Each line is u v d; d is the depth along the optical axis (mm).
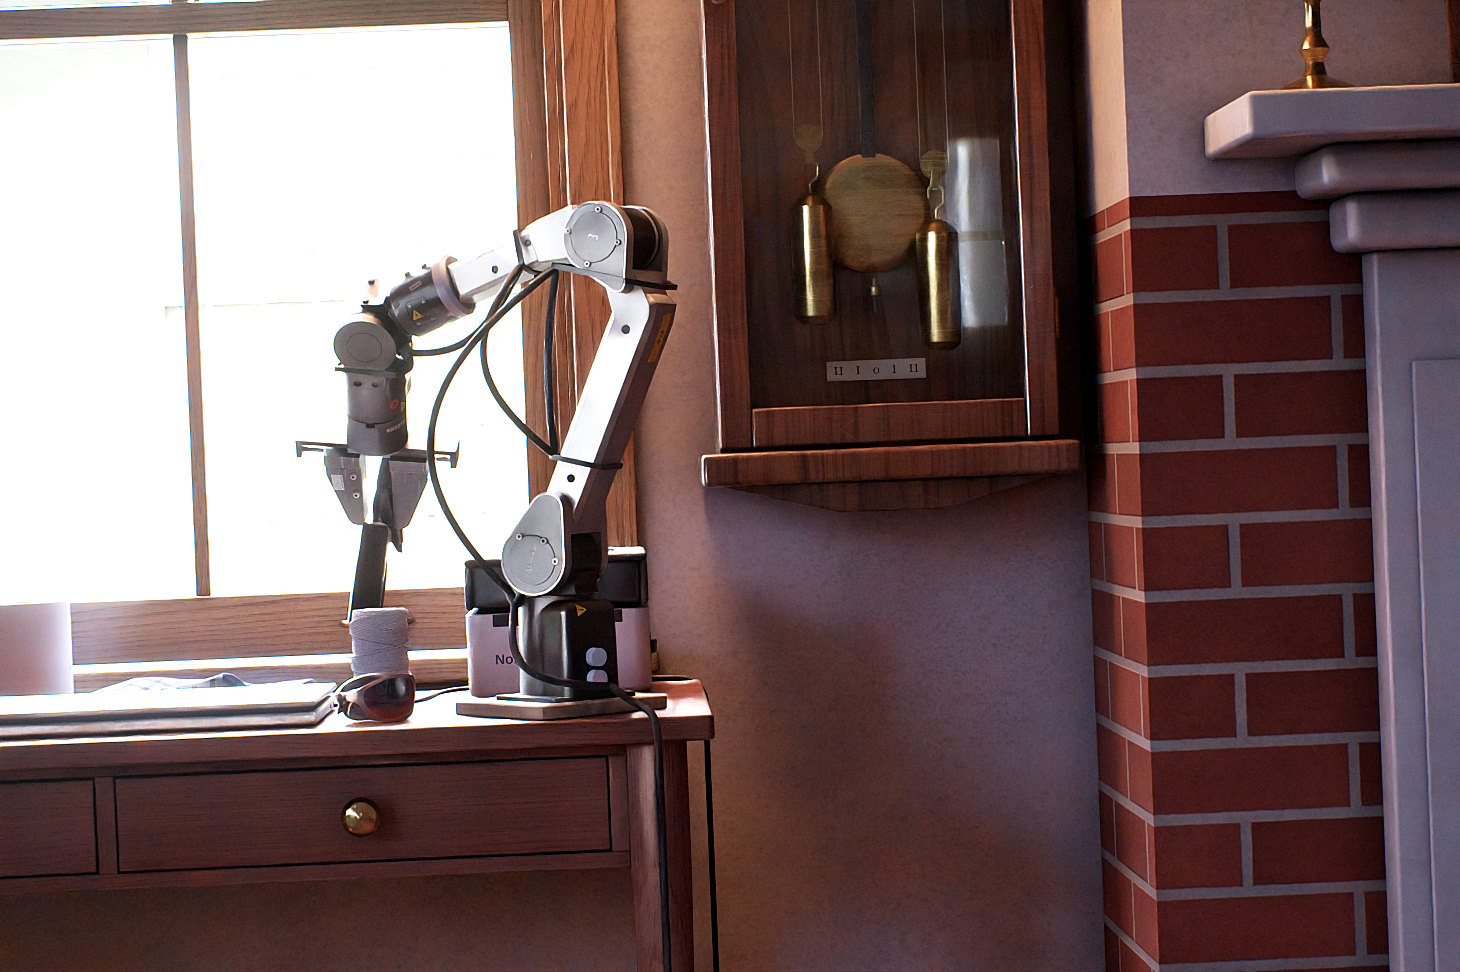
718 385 3226
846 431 3229
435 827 2884
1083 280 3355
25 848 2873
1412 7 3048
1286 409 3048
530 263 2924
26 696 3095
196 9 3393
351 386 3024
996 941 3394
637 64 3376
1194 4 3042
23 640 3185
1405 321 3000
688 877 2878
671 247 3379
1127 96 3041
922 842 3391
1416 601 3002
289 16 3396
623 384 2889
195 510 3404
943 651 3390
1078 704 3395
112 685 3315
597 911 3381
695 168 3379
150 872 2879
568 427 3379
